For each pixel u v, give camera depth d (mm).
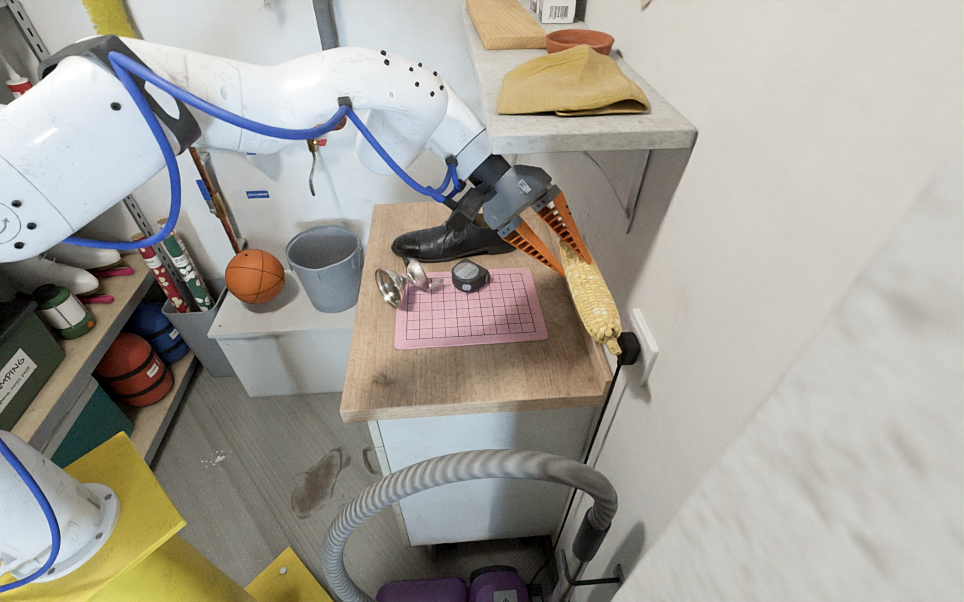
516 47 696
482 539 1302
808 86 336
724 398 461
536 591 1305
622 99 495
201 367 1954
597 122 491
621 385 743
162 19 1217
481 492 1089
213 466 1626
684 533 154
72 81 305
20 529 526
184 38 1250
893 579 83
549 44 647
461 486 1059
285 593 1326
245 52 1285
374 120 504
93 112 313
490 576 1187
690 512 148
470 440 919
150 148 341
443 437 903
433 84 480
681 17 505
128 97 320
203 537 1451
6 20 1193
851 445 88
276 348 1653
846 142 307
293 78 429
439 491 1068
